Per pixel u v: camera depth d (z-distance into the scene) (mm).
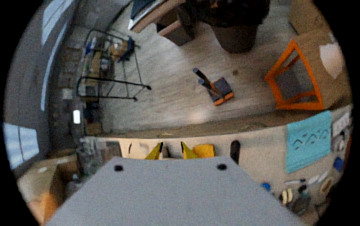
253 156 324
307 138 173
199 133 686
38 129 928
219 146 402
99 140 1324
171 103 1635
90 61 1971
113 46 2000
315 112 251
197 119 1417
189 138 477
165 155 515
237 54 1050
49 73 1577
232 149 293
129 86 2275
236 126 646
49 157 1152
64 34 1831
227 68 1146
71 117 2855
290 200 154
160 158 502
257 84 965
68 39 2262
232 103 1154
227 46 896
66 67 2543
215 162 65
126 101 2367
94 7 2086
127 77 2326
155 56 1782
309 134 167
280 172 248
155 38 1775
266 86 903
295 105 428
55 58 1842
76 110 3093
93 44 2016
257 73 947
